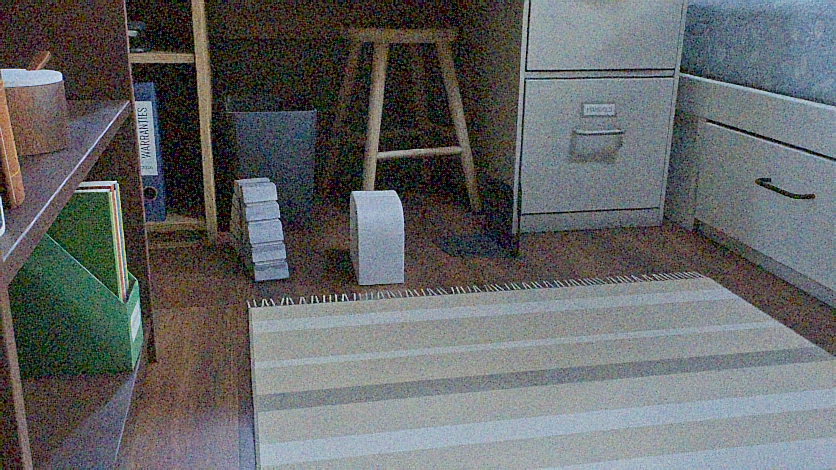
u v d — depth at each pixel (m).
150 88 1.657
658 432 1.068
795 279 1.598
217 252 1.739
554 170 1.867
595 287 1.560
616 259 1.735
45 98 0.778
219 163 2.286
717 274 1.657
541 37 1.767
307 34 2.183
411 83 2.333
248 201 1.599
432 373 1.214
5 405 0.496
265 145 1.803
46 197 0.639
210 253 1.732
